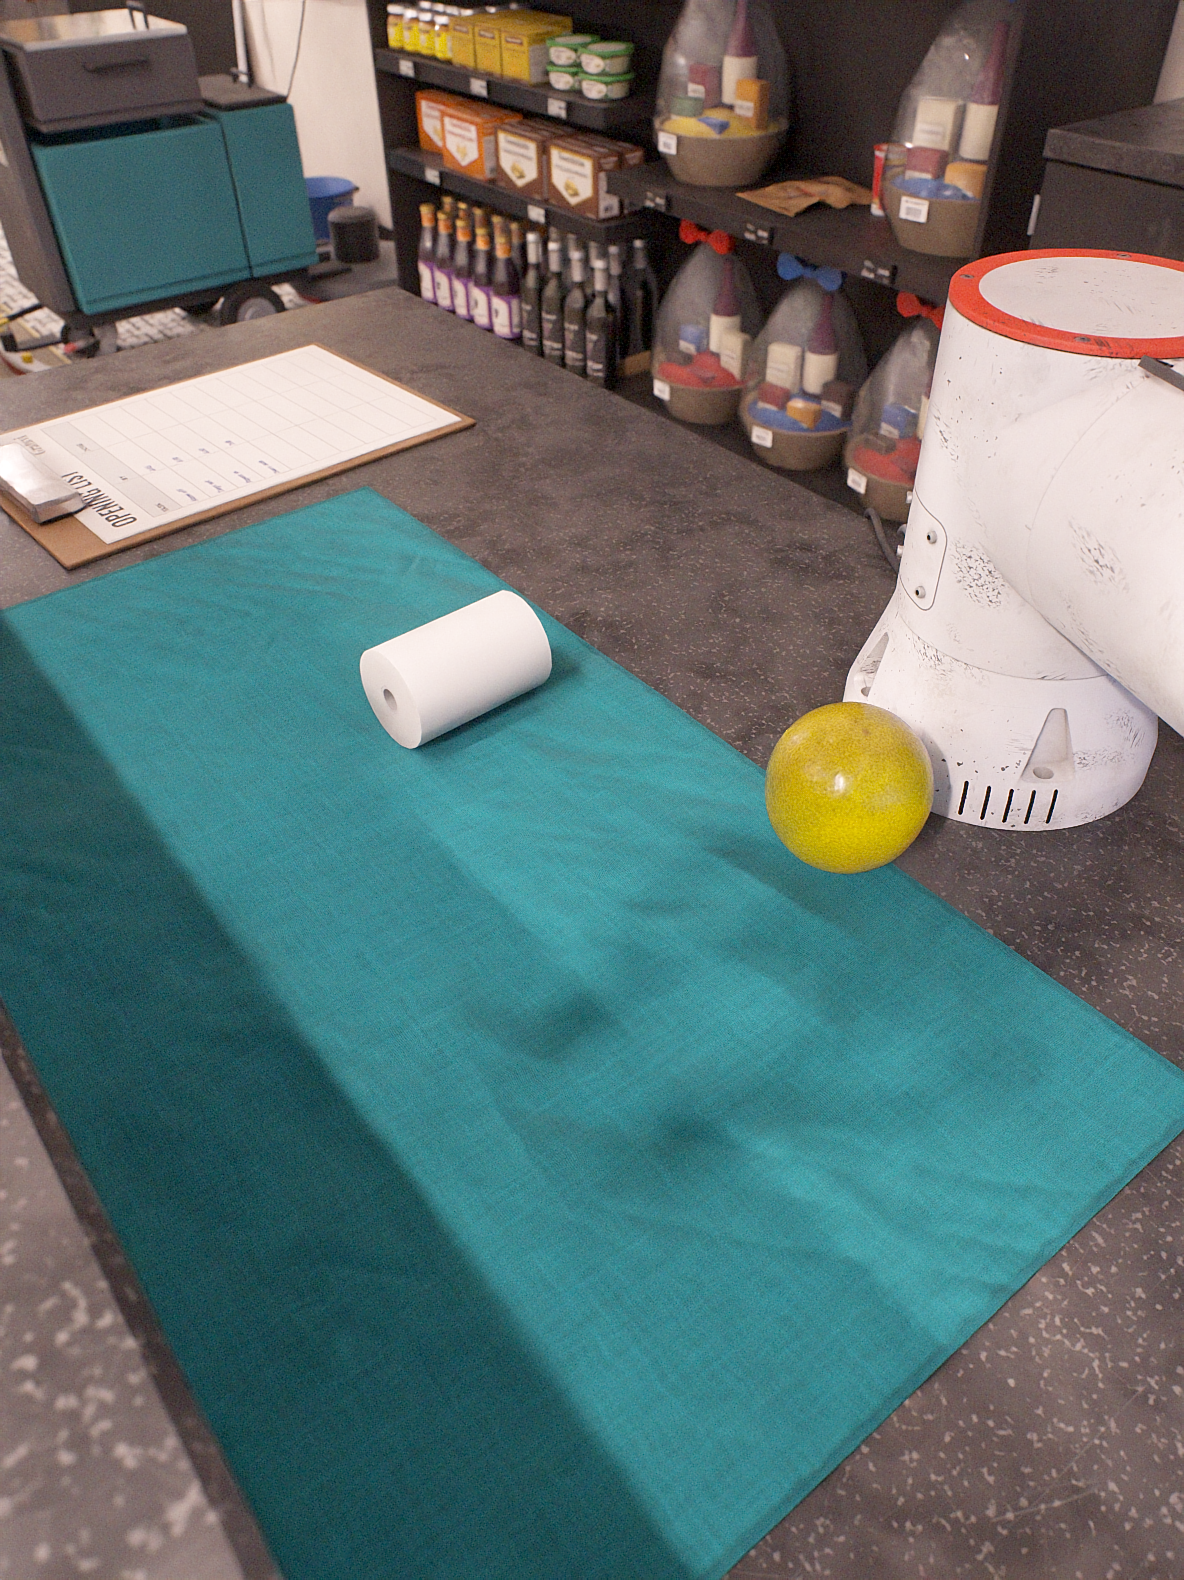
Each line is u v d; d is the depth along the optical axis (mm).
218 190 3164
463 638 562
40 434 860
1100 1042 439
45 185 2939
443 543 736
